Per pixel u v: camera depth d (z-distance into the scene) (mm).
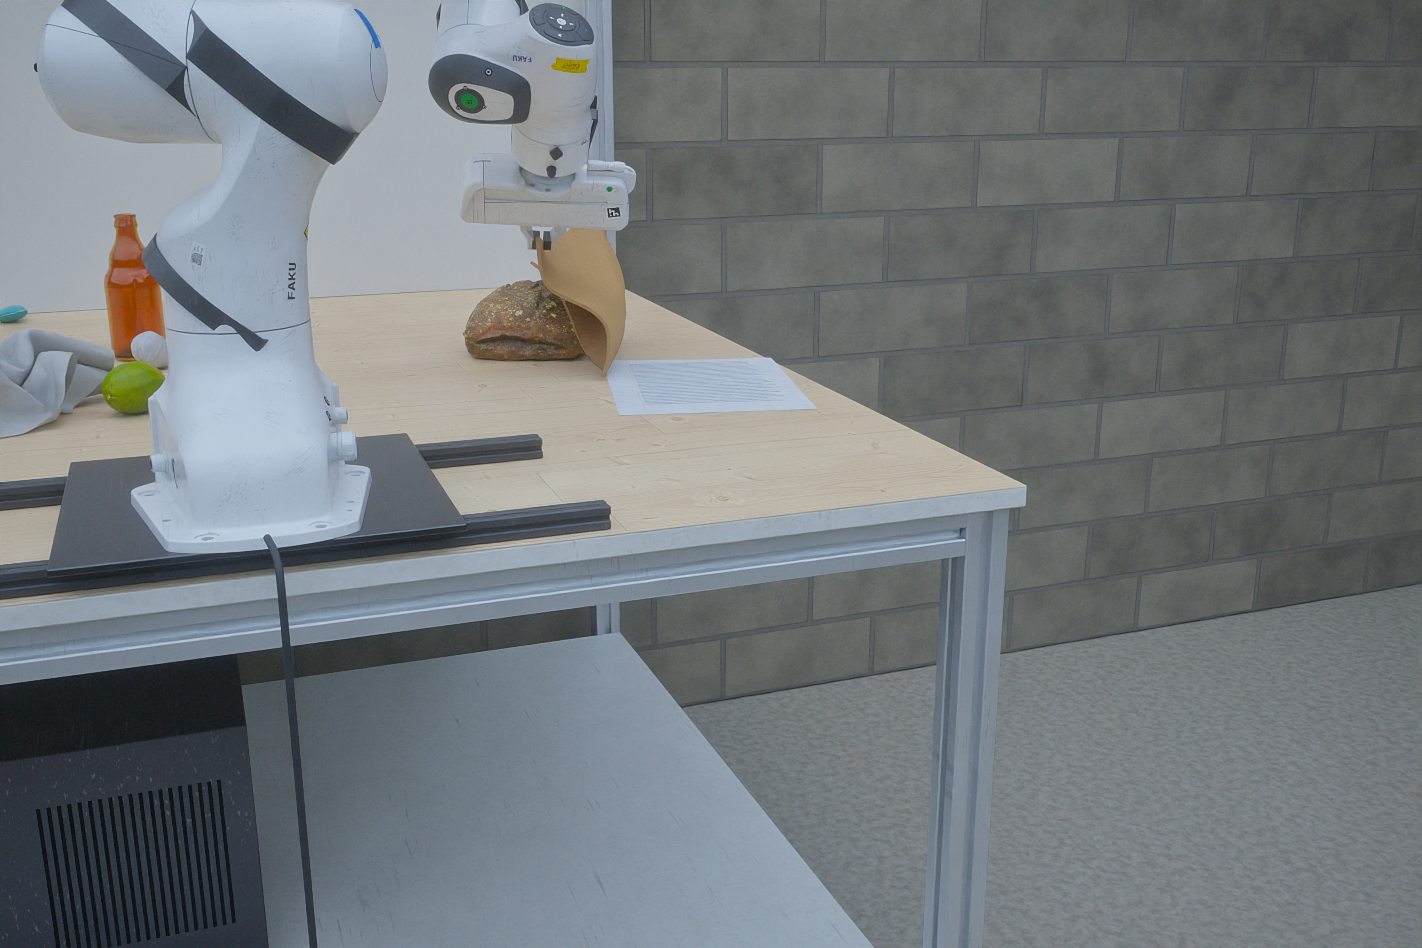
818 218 2616
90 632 1021
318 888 1764
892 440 1415
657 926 1686
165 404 1089
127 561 997
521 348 1781
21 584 1001
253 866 1582
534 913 1712
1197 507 3126
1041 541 2996
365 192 2253
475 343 1783
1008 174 2735
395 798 1979
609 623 2556
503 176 1625
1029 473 2939
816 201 2606
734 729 2698
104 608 1011
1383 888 2179
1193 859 2258
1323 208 3033
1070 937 2057
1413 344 3229
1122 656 3027
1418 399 3279
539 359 1786
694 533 1159
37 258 2113
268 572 1051
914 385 2784
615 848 1853
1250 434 3125
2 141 2057
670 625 2729
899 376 2766
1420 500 3368
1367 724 2717
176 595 1026
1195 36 2805
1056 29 2690
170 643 1044
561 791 1998
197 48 1010
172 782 1524
